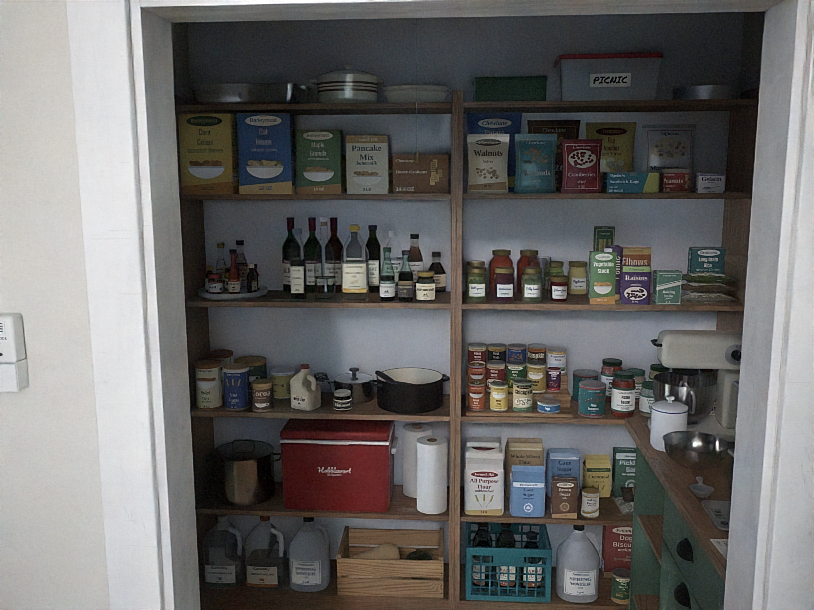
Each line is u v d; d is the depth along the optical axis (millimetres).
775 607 1191
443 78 3039
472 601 3071
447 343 3212
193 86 2838
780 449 1151
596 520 2979
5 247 1205
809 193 1087
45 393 1240
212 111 2885
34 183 1185
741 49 2942
